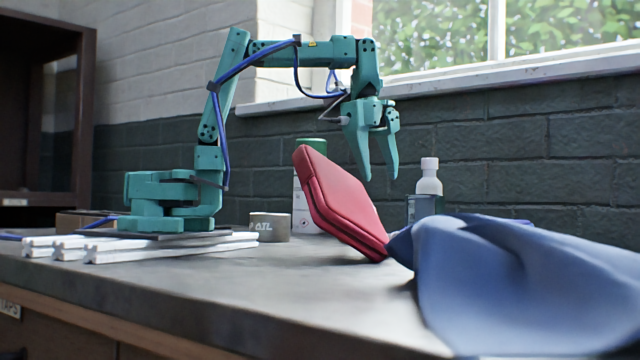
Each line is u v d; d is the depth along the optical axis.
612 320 0.302
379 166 1.234
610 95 0.931
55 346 0.681
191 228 0.741
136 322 0.477
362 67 0.744
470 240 0.396
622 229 0.911
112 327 0.504
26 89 2.227
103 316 0.515
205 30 1.672
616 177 0.920
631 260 0.430
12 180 2.190
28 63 2.229
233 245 0.797
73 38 1.991
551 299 0.361
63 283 0.567
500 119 1.055
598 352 0.281
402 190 1.192
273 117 1.463
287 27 1.600
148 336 0.466
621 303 0.304
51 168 2.323
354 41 0.744
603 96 0.938
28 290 0.626
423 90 1.132
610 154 0.927
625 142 0.913
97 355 0.614
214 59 1.637
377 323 0.349
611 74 0.921
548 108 0.997
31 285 0.618
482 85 1.051
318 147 1.202
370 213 0.728
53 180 2.308
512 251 0.419
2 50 2.168
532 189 1.010
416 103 1.178
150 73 1.860
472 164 1.089
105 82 2.057
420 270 0.380
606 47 1.132
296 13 1.624
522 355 0.279
